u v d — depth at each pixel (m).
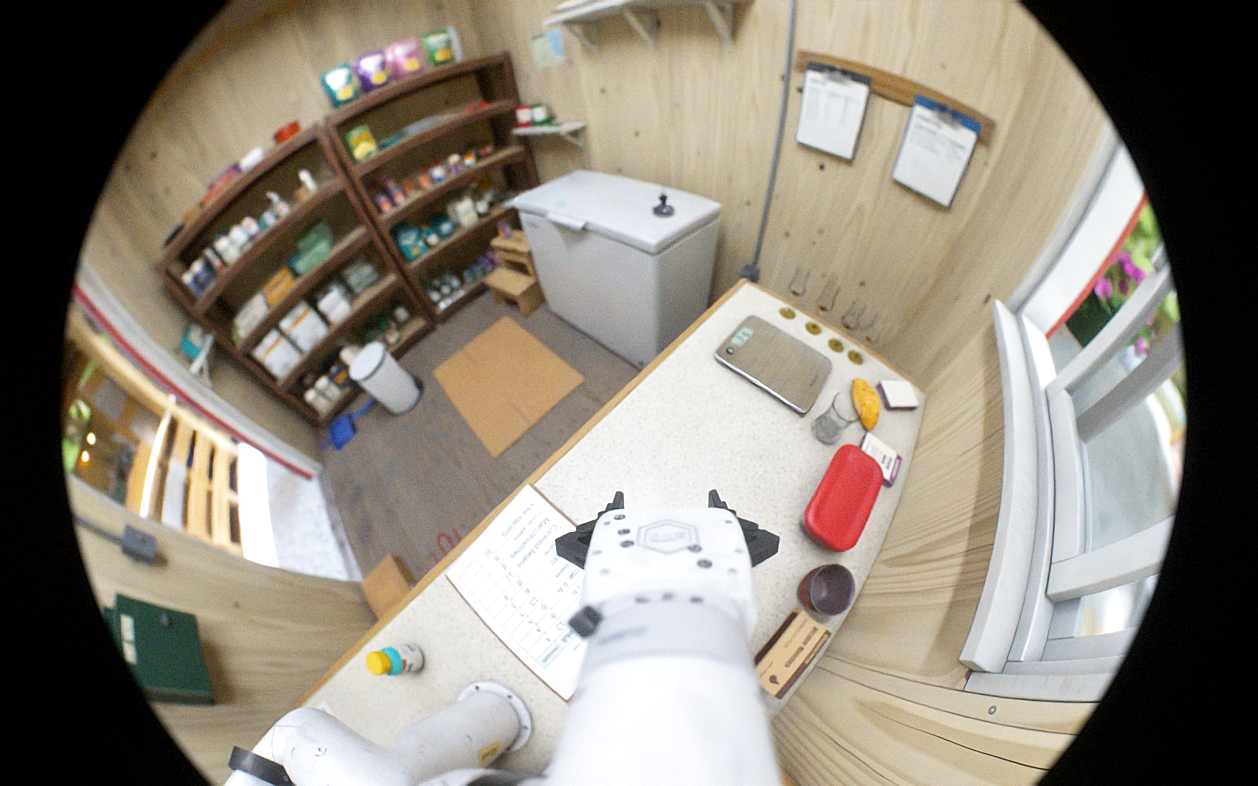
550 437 1.582
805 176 0.925
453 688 0.324
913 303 0.917
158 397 0.761
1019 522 0.134
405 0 0.620
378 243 1.437
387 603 1.045
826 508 0.385
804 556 0.407
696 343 0.648
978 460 0.257
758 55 0.647
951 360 0.466
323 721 0.107
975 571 0.168
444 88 1.311
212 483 1.166
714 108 0.939
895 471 0.434
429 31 0.909
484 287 2.270
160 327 0.419
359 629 0.884
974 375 0.349
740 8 0.515
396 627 0.374
